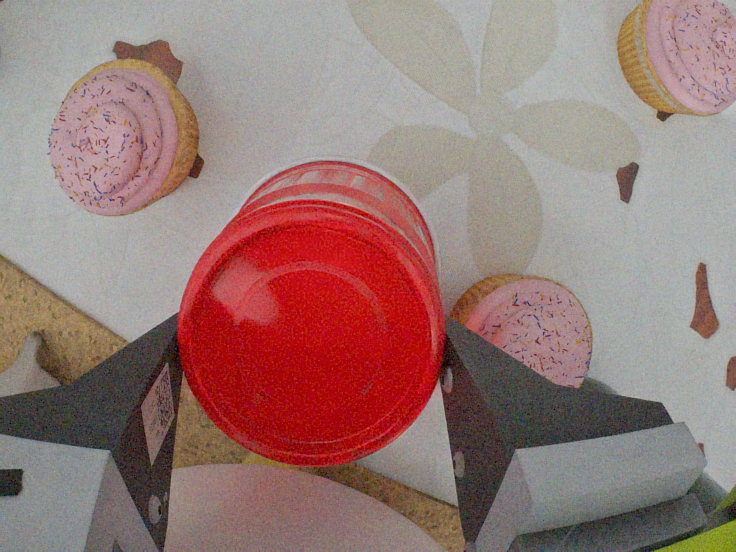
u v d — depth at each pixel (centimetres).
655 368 23.5
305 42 21.1
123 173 16.6
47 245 22.2
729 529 7.1
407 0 20.9
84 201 17.6
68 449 7.2
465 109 21.6
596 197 22.2
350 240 12.0
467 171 22.0
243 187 22.0
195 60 21.2
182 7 20.8
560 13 21.0
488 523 8.9
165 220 22.2
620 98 21.5
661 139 21.8
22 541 5.6
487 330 18.3
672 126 21.7
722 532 7.1
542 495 7.2
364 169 21.2
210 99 21.4
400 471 24.0
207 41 21.0
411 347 12.4
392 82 21.4
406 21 21.0
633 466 7.5
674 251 22.6
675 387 23.7
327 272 12.1
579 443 8.1
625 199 22.3
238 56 21.2
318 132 21.7
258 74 21.3
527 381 10.3
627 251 22.6
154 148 17.2
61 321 22.4
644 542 7.2
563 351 17.6
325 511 14.3
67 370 22.7
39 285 22.2
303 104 21.5
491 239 22.4
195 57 21.1
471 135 21.8
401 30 21.1
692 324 23.3
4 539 5.5
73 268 22.4
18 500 6.2
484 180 22.1
